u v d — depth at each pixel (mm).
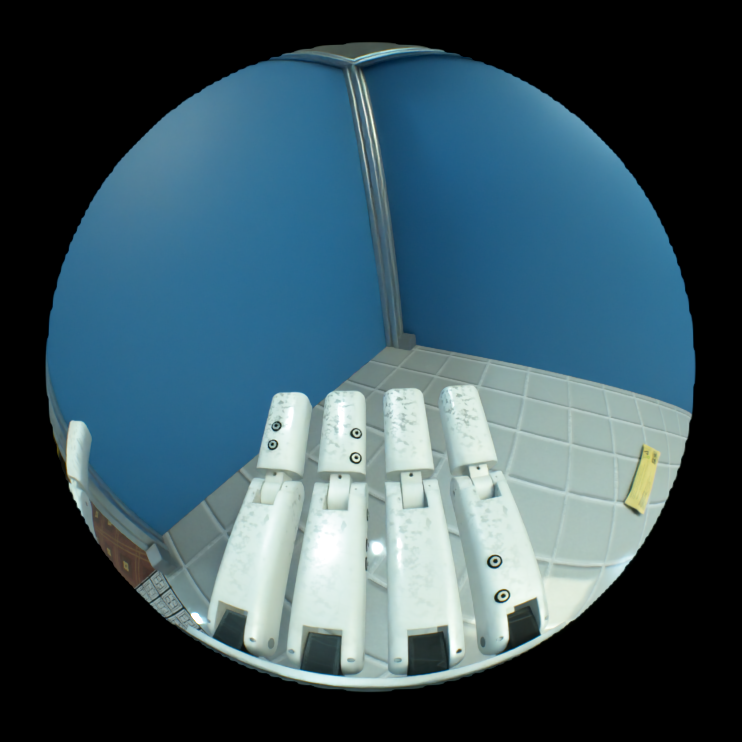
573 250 338
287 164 322
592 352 403
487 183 372
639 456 225
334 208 441
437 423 429
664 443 197
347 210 471
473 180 385
